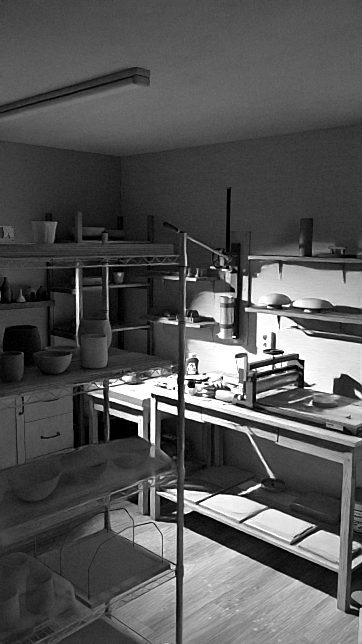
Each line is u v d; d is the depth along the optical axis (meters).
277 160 3.793
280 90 2.655
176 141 4.061
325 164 3.561
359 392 3.539
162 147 4.332
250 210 3.975
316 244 3.652
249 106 2.978
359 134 3.396
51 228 2.067
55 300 4.526
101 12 1.761
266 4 1.689
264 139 3.848
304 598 3.044
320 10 1.729
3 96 2.817
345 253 3.522
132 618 2.870
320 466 3.773
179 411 2.151
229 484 3.923
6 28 1.903
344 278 3.537
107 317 2.410
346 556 2.896
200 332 4.389
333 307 3.481
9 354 1.808
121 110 3.099
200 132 3.712
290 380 3.550
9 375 1.746
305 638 2.738
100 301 4.827
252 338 4.059
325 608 2.963
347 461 2.846
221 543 3.588
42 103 2.774
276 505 3.644
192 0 1.666
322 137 3.559
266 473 4.078
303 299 3.536
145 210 4.683
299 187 3.699
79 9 1.739
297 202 3.719
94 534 2.438
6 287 4.099
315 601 3.020
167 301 4.602
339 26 1.857
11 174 4.170
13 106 2.939
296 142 3.686
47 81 2.540
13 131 3.739
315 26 1.859
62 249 1.746
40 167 4.324
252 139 3.913
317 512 3.459
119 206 4.867
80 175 4.573
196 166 4.273
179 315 2.108
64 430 4.208
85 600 1.993
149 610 2.933
